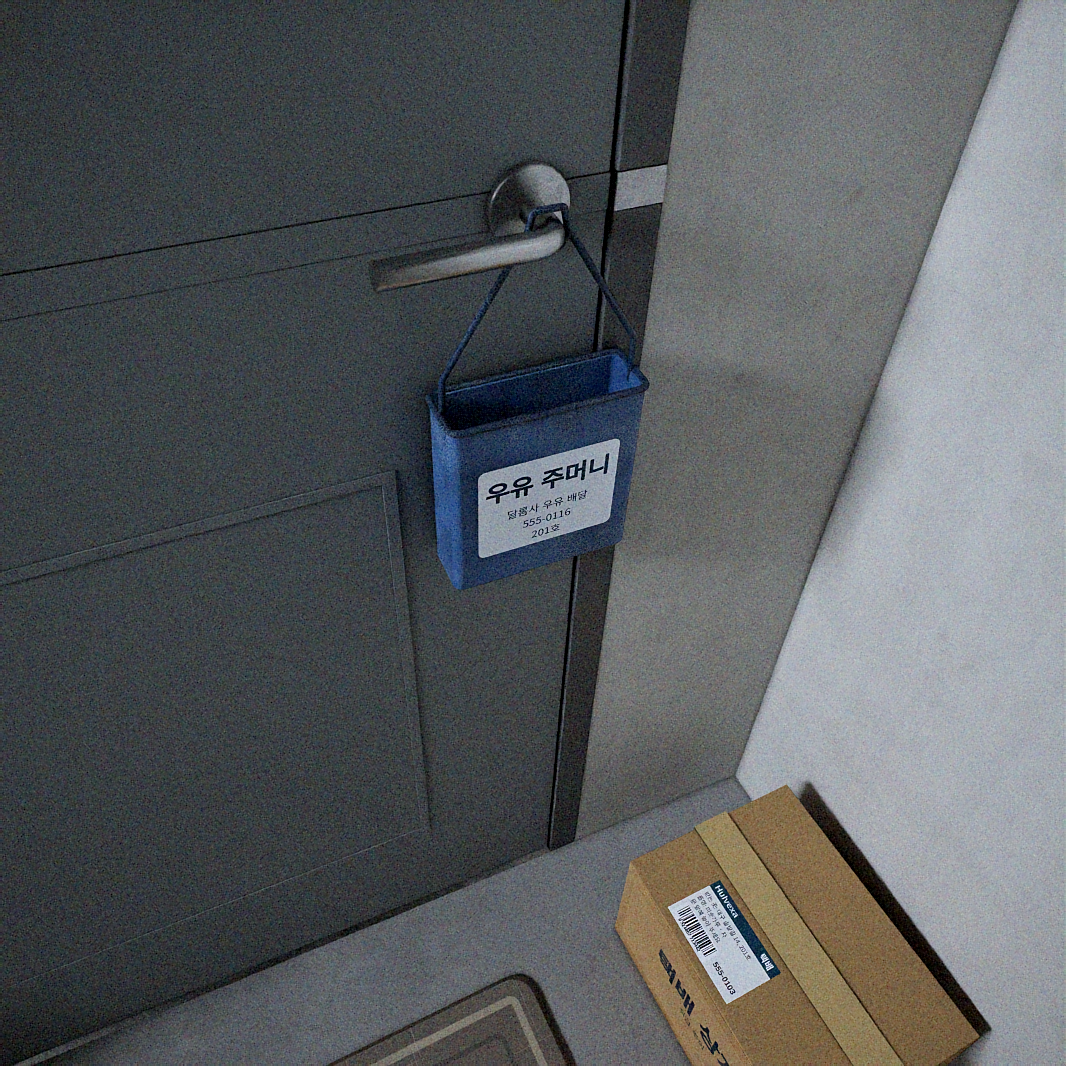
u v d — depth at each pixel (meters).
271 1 0.479
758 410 0.864
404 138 0.556
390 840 1.135
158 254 0.543
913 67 0.672
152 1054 1.153
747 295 0.758
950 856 1.011
